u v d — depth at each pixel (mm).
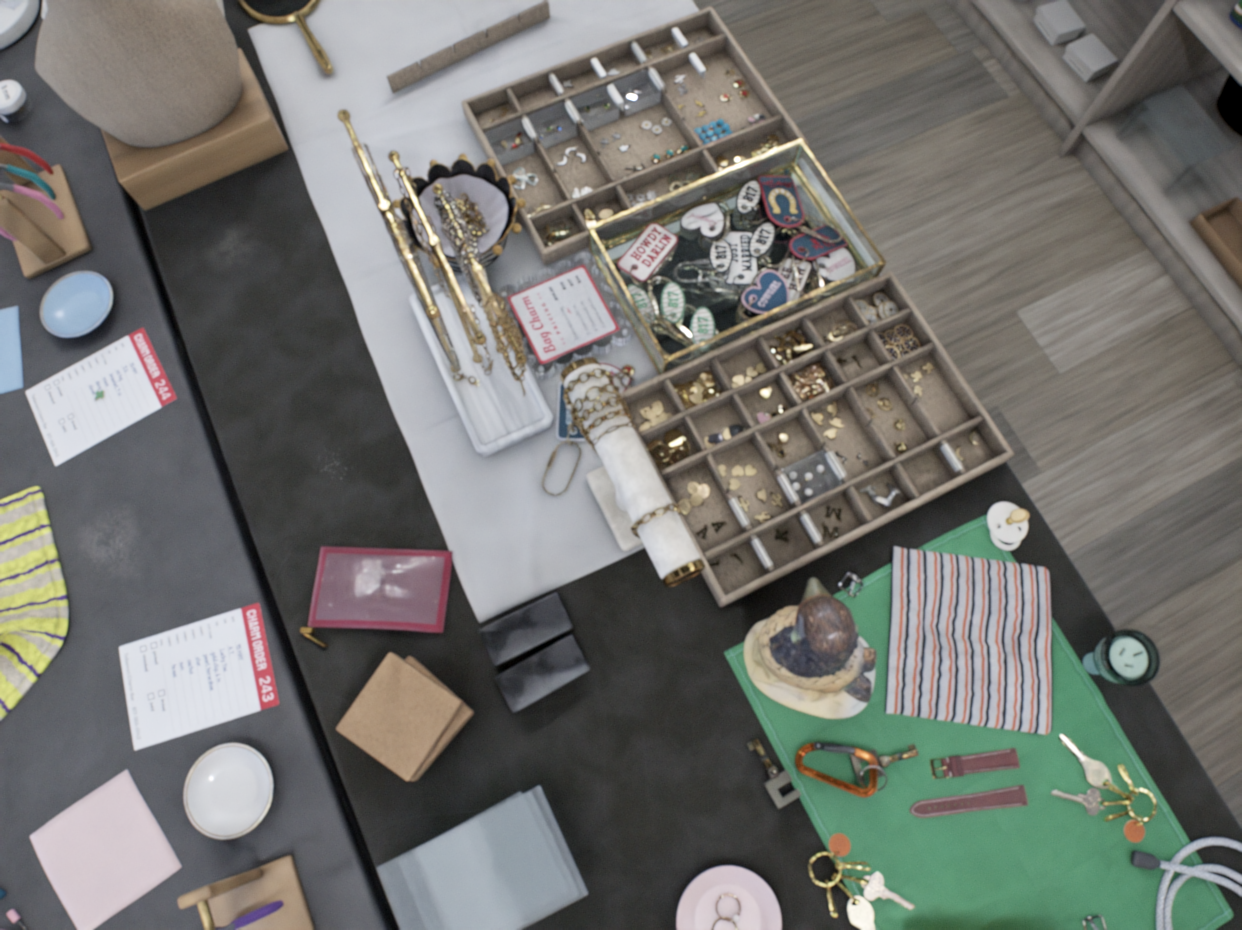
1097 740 795
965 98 2157
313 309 947
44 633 816
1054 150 2105
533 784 786
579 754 794
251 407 909
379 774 788
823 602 666
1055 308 1958
